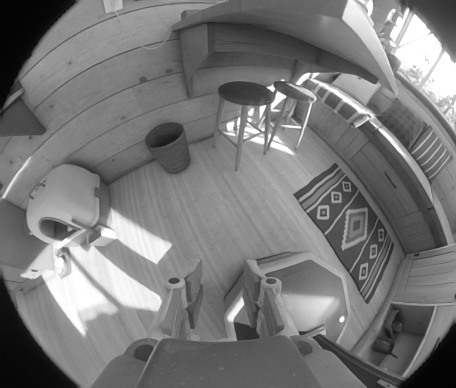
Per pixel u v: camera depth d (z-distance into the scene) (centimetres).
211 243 62.0
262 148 95.7
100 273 44.5
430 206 36.5
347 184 88.8
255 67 62.4
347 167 99.4
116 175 71.1
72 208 33.1
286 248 63.8
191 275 8.6
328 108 86.9
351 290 52.4
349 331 39.5
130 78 35.7
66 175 33.1
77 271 40.1
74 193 35.6
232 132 101.5
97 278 42.6
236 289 39.4
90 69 20.6
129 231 58.8
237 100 46.5
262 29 22.3
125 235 57.4
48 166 29.5
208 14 11.9
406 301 28.5
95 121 38.6
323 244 65.8
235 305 30.8
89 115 34.4
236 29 20.7
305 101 58.6
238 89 52.1
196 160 84.8
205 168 82.4
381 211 81.1
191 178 78.0
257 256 61.0
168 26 25.3
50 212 24.2
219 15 10.9
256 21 13.6
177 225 64.2
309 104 65.1
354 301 48.9
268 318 5.3
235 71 60.1
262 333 5.9
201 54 27.1
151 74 40.1
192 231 63.8
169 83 48.8
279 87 59.7
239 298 32.0
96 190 50.4
